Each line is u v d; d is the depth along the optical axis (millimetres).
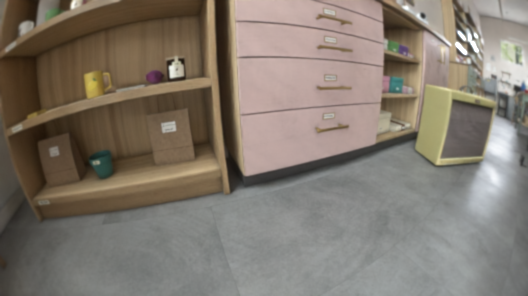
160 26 729
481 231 369
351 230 560
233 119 762
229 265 467
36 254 299
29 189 422
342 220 609
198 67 870
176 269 439
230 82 714
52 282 246
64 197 503
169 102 873
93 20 465
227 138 957
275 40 599
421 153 1007
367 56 767
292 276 428
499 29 2155
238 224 622
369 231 542
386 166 932
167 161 785
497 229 327
